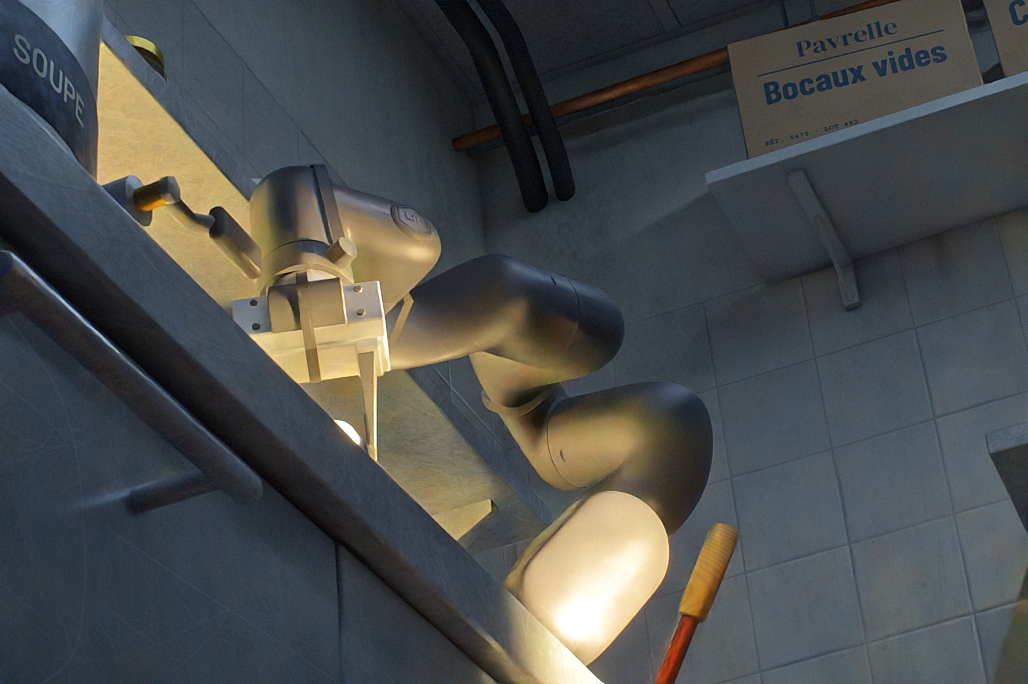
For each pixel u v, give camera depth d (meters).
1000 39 3.004
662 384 2.004
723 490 3.116
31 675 0.681
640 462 1.971
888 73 3.033
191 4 2.639
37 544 0.709
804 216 3.113
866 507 3.013
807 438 3.103
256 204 1.743
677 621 3.044
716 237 3.331
